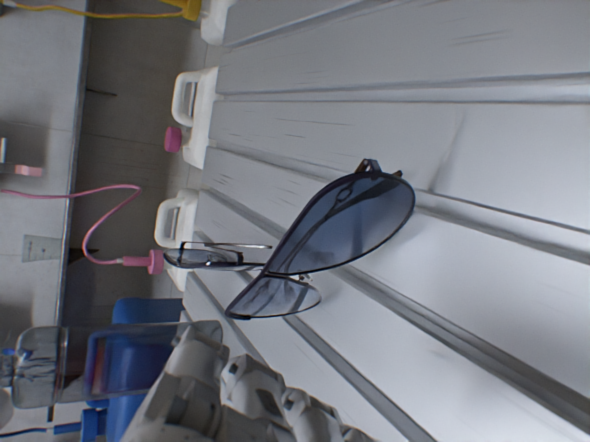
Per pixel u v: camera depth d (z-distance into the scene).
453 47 0.189
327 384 0.251
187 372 0.095
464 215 0.192
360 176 0.172
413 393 0.193
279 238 0.319
